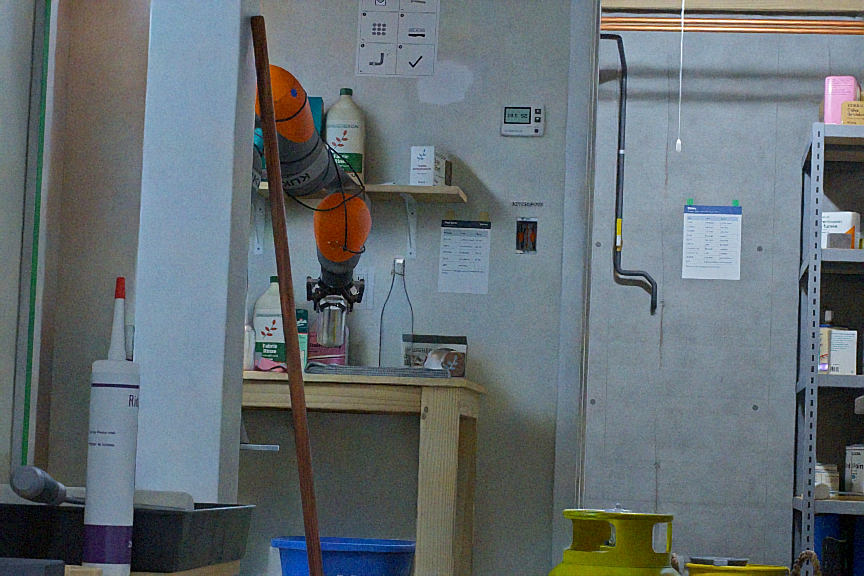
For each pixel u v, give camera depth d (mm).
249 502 5879
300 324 5691
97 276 5976
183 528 2365
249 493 5881
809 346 7561
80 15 6040
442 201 5858
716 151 8531
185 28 3859
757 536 8397
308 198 5911
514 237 5854
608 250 8549
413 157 5733
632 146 8570
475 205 5873
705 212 8515
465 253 5863
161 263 3830
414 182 5726
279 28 5973
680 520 8435
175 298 3822
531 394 5815
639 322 8513
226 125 3836
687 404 8467
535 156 5865
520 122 5855
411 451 5840
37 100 2796
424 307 5867
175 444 3802
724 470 8431
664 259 8521
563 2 5889
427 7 5930
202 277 3820
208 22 3855
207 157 3836
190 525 2396
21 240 2782
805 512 7518
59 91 5953
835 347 7597
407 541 5698
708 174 8528
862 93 8066
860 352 8407
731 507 8416
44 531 2367
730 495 8420
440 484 5298
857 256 7569
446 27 5920
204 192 3831
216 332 3809
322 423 5873
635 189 8555
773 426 8423
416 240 5883
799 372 8406
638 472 8467
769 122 8517
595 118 5906
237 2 3852
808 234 8443
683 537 8428
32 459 2809
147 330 3824
